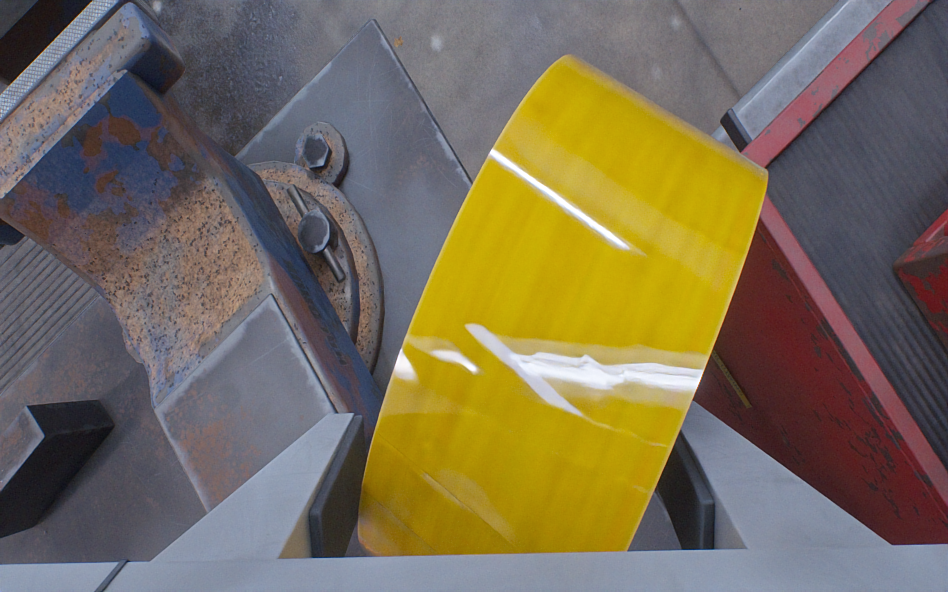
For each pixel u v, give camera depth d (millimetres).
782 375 530
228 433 352
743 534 88
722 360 668
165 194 367
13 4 353
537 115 119
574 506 104
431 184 499
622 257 107
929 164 412
